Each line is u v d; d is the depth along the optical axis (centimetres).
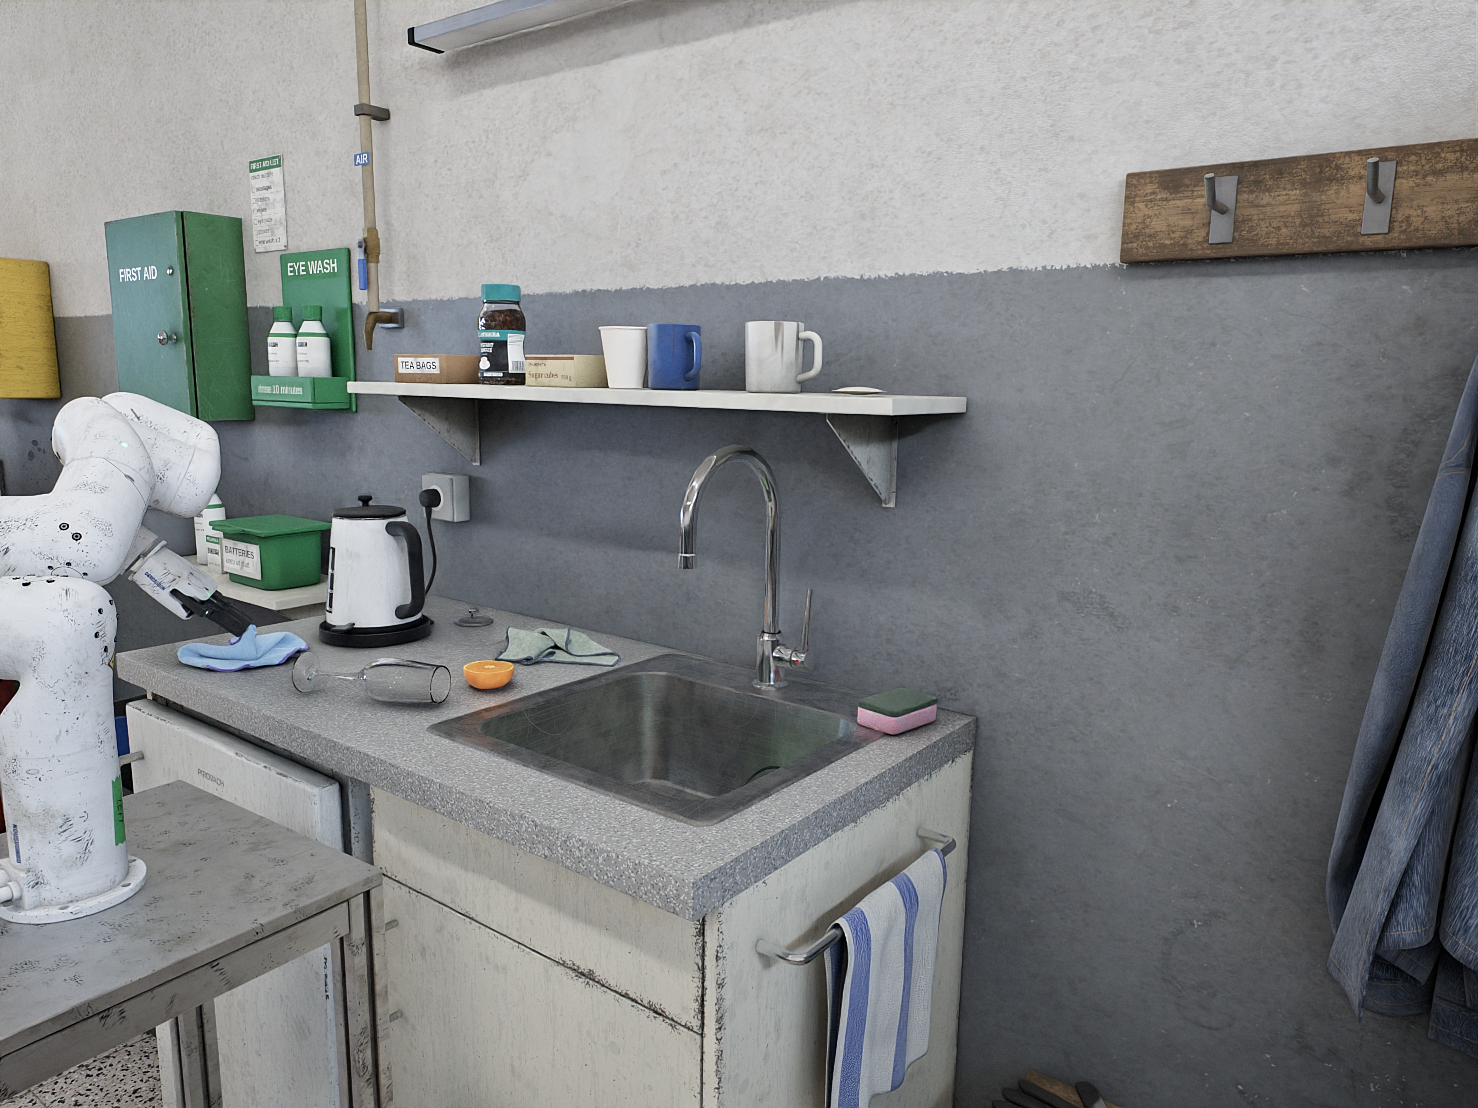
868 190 141.0
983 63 129.1
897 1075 116.5
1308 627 115.3
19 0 294.4
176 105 249.3
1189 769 125.2
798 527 155.3
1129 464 124.8
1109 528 127.2
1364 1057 117.6
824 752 126.2
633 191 166.2
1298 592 115.4
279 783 137.0
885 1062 114.9
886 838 123.8
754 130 150.8
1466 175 100.0
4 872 97.2
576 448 181.8
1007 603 136.6
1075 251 125.3
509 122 181.2
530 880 114.6
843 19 139.9
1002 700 138.9
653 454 171.0
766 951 102.7
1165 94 117.0
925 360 139.2
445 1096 130.9
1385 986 109.4
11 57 302.7
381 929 107.9
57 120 289.8
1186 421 120.2
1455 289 103.3
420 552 168.6
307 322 215.4
